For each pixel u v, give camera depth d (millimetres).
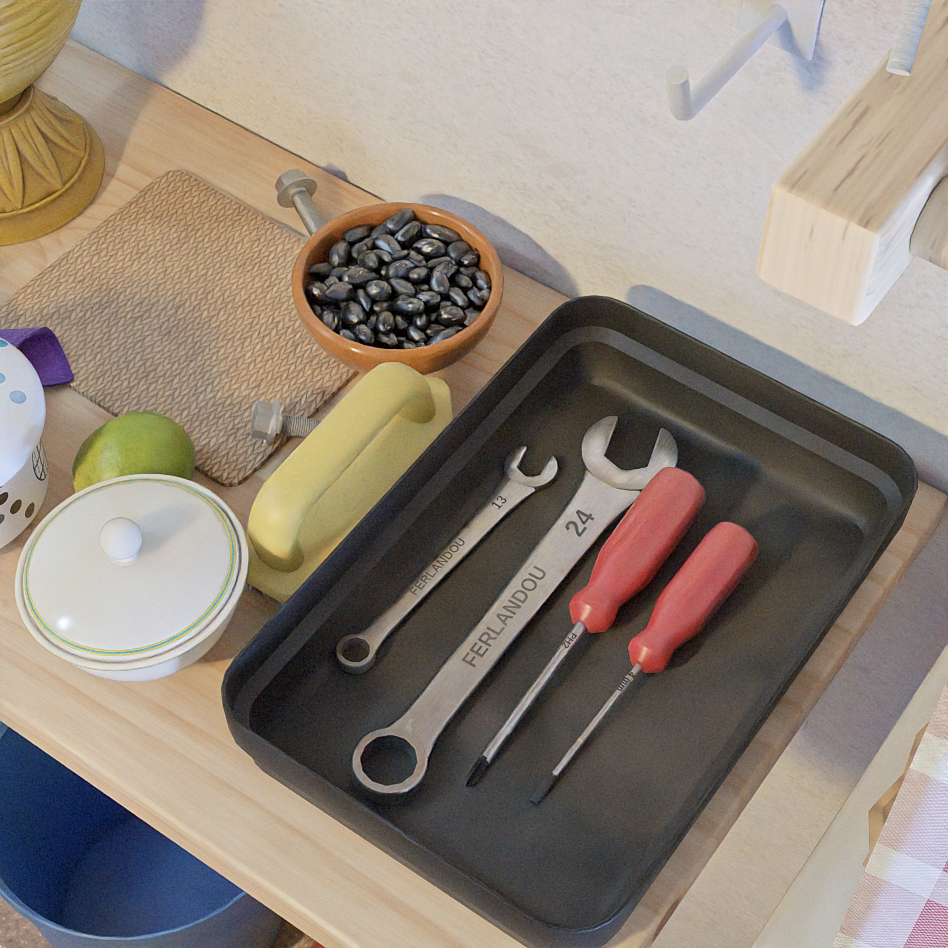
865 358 999
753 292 1017
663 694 945
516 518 1009
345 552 935
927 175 289
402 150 1119
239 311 1097
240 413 1051
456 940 869
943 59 305
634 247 1051
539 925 811
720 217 993
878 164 290
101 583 898
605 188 1032
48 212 1129
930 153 292
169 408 1052
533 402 1035
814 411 992
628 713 938
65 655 889
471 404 985
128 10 1192
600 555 968
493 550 997
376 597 972
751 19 883
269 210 1153
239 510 1015
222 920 1548
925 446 1018
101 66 1231
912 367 982
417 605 972
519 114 1034
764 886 1478
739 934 1564
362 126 1127
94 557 906
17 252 1129
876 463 990
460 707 931
